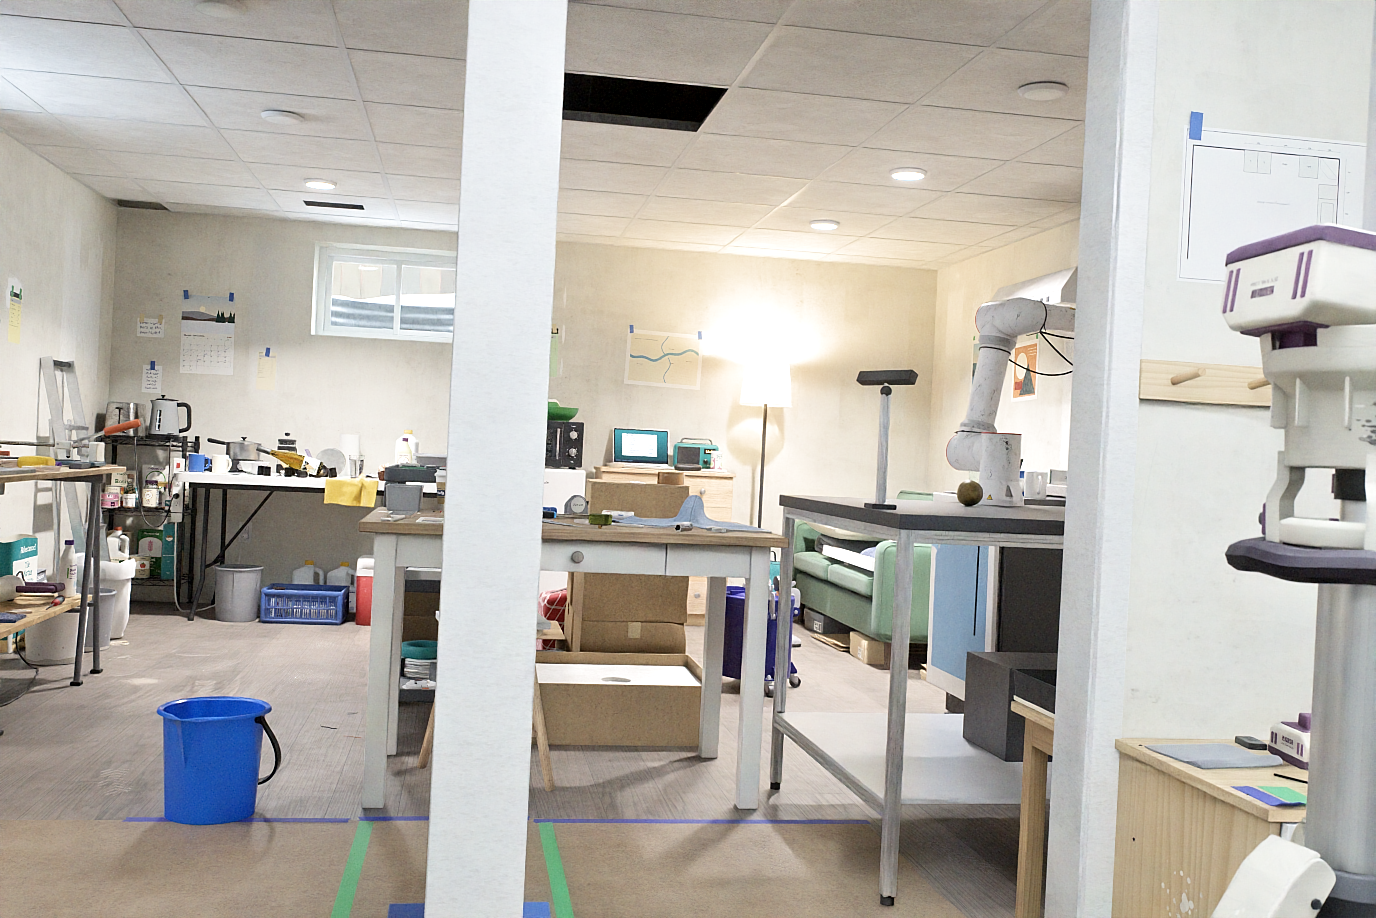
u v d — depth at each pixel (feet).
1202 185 7.443
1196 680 7.483
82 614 15.324
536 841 10.125
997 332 12.609
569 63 12.750
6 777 11.187
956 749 10.842
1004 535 9.179
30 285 18.373
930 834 10.858
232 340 22.934
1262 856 3.573
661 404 24.247
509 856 6.832
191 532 22.731
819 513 10.979
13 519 18.148
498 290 6.781
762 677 11.364
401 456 22.278
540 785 11.797
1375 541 3.365
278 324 23.066
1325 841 3.579
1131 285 7.332
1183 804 6.693
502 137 6.774
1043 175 16.592
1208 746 7.189
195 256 22.813
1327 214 7.579
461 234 6.745
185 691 15.186
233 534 22.986
